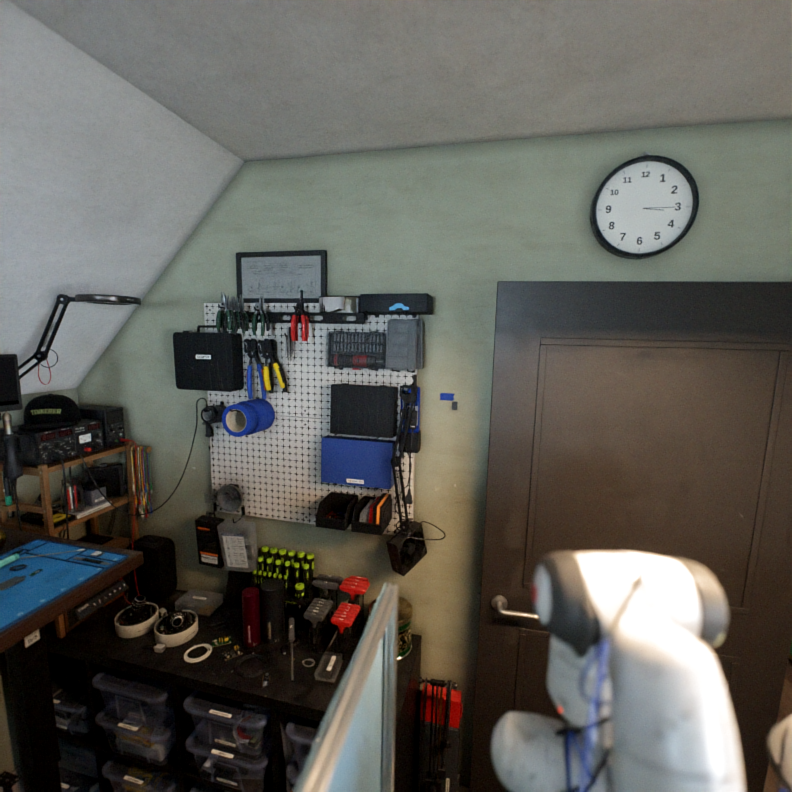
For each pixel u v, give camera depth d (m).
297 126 1.222
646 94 1.021
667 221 1.189
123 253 1.417
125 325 1.699
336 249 1.450
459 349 1.398
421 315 1.412
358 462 1.458
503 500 1.322
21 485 1.607
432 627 1.557
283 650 1.450
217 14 0.793
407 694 1.321
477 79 0.980
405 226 1.385
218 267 1.566
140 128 1.126
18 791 1.629
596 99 1.049
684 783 0.366
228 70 0.965
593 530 1.283
